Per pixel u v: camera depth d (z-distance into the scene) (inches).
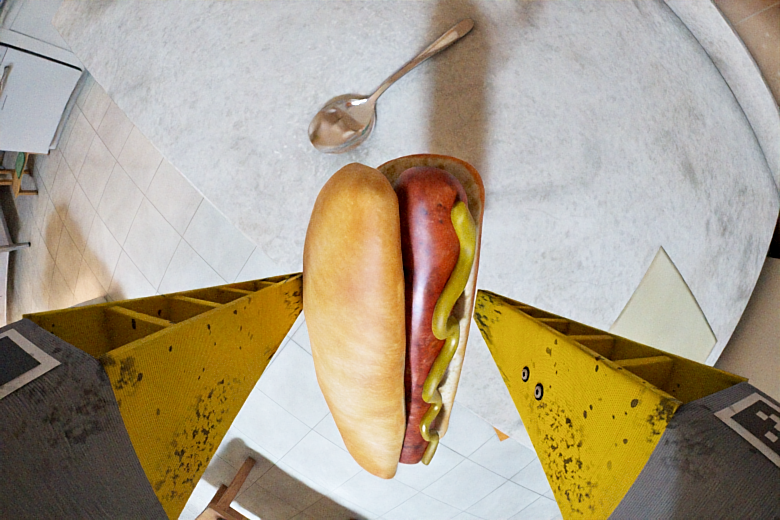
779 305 7.95
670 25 8.23
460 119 9.97
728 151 8.79
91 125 46.67
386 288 3.08
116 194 47.97
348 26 9.74
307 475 52.46
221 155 10.67
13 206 52.59
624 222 9.92
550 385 2.00
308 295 3.59
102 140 46.86
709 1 5.34
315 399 49.63
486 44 9.50
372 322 3.25
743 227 9.16
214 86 10.34
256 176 10.68
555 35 9.17
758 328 9.20
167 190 46.97
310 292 3.53
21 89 26.66
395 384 3.79
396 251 2.98
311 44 9.92
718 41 6.70
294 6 9.72
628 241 9.99
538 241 10.29
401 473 50.77
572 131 9.68
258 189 10.73
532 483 49.70
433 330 3.73
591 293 10.36
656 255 9.93
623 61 8.99
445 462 49.83
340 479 51.98
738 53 5.94
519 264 10.44
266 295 2.74
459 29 9.36
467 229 3.24
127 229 48.63
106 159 47.28
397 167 4.07
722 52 6.96
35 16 18.97
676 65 8.60
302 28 9.84
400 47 9.75
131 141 46.38
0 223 43.72
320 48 9.93
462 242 3.45
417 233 3.32
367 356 3.49
